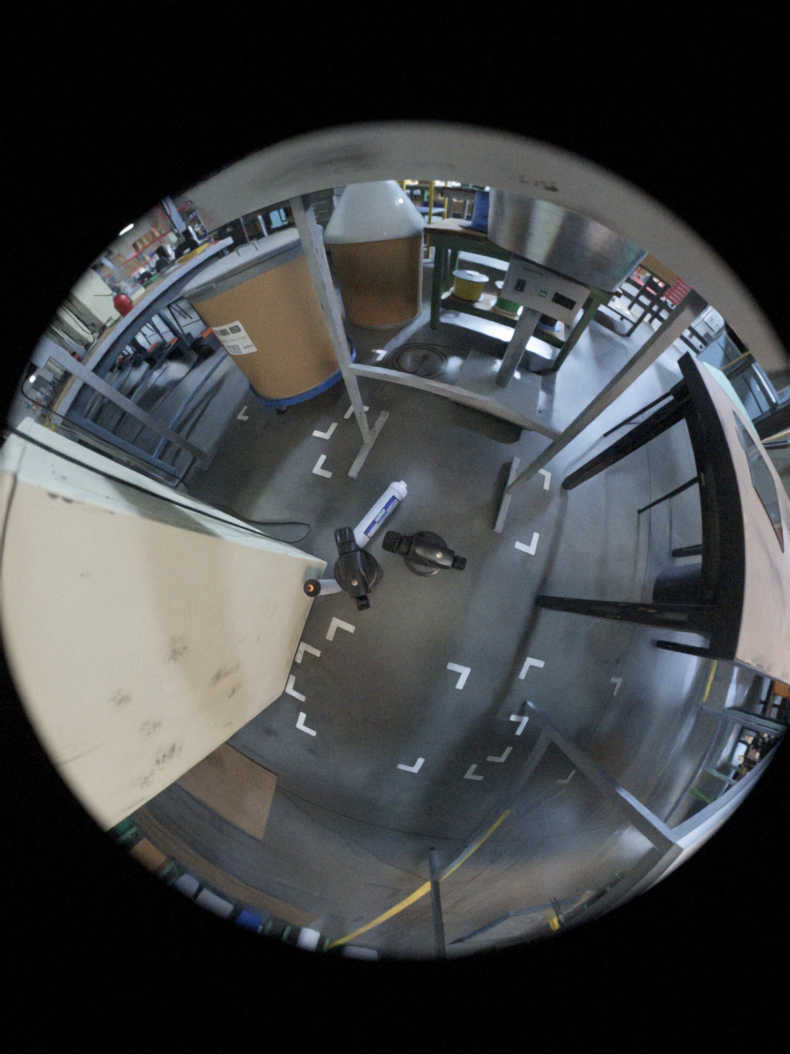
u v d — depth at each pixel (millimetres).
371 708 745
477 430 930
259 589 426
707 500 221
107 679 104
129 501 156
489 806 637
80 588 83
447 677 766
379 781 678
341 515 868
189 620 248
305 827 596
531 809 616
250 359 584
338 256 610
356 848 571
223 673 347
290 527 862
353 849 568
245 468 911
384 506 801
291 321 507
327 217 921
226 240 347
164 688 196
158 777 137
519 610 805
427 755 705
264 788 638
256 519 869
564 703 730
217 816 551
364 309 923
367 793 663
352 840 587
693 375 197
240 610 376
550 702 735
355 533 789
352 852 561
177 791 557
